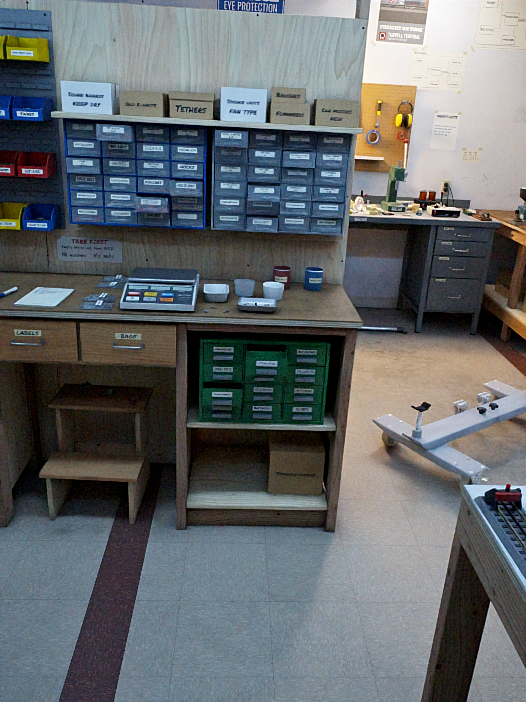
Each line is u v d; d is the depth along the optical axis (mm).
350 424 3366
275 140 2364
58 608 2039
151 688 1777
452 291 4735
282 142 2233
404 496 2749
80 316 2078
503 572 1017
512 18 4665
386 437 3114
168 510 2565
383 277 5381
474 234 4577
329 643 1962
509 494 1102
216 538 2414
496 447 3210
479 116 4919
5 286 2301
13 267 2508
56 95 2277
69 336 2111
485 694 1816
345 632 2007
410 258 5210
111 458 2492
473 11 4638
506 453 3157
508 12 4649
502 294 5050
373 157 4886
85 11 2180
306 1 4566
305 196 2368
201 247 2510
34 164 2351
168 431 2819
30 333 2101
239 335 2233
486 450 3175
